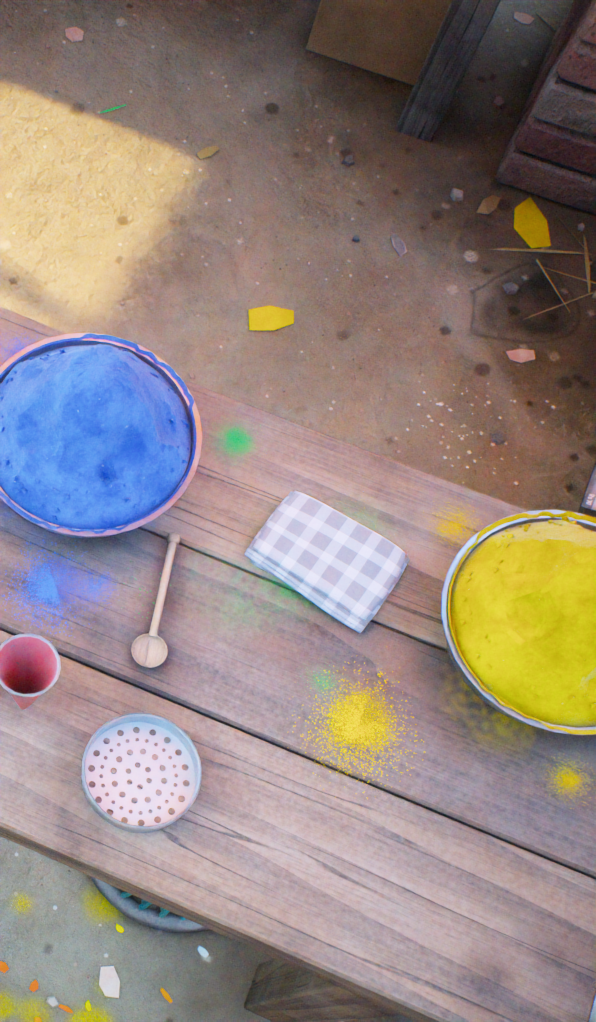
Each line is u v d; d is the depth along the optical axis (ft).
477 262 6.903
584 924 3.233
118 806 3.285
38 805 3.281
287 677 3.425
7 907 5.662
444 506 3.614
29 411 3.303
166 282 6.800
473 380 6.661
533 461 6.513
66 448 3.243
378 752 3.363
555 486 6.469
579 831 3.312
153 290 6.781
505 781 3.350
